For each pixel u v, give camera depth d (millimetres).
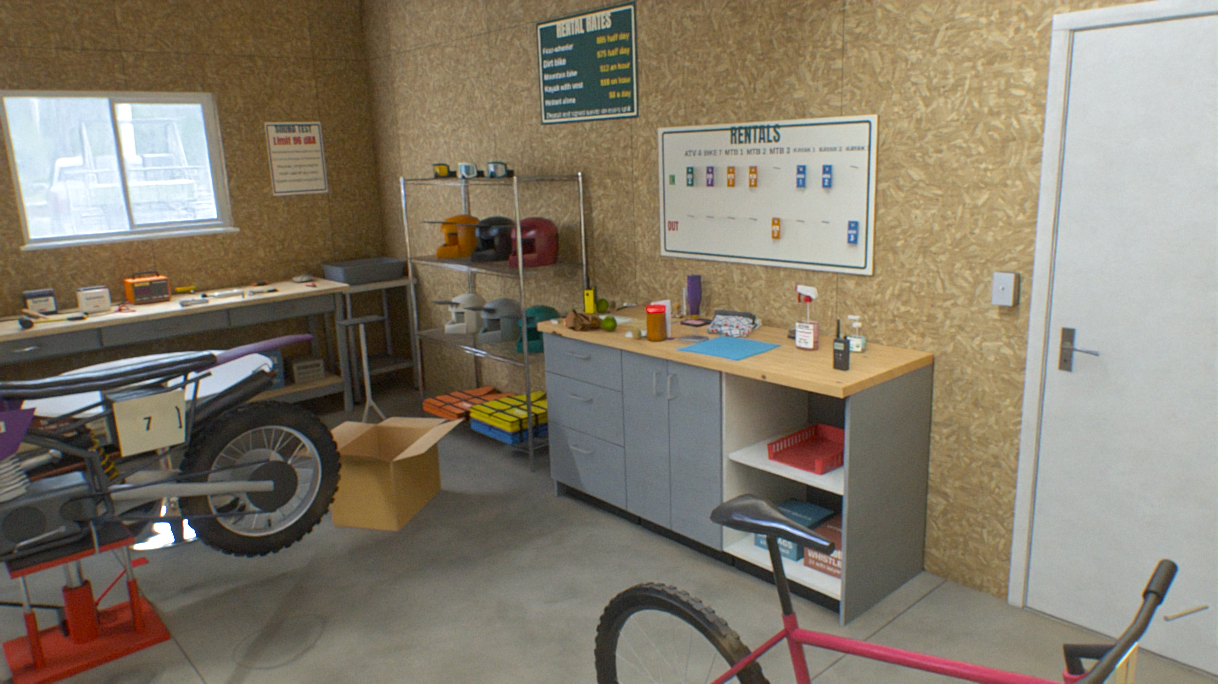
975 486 3181
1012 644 2899
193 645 3089
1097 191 2692
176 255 5521
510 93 4929
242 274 5819
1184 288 2560
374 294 6499
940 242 3114
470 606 3280
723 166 3801
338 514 4014
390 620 3204
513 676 2832
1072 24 2649
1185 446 2633
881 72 3170
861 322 3427
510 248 4909
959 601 3179
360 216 6331
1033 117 2795
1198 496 2631
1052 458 2949
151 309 4994
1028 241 2878
